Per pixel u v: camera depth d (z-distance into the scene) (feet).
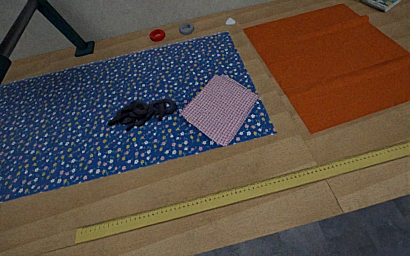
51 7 1.351
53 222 0.974
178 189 0.999
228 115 1.150
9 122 1.371
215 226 0.890
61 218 0.980
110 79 1.502
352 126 1.084
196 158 1.080
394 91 1.175
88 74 1.563
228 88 1.273
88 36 1.784
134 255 0.861
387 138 1.025
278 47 1.499
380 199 0.876
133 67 1.550
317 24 1.604
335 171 0.965
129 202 0.989
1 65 0.887
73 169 1.119
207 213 0.923
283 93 1.260
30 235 0.951
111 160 1.125
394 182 0.907
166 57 1.574
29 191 1.073
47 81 1.571
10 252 0.921
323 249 2.977
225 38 1.628
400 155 0.971
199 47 1.599
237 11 1.839
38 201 1.041
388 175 0.927
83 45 1.668
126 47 1.713
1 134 1.319
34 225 0.975
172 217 0.931
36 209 1.018
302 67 1.360
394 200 3.224
